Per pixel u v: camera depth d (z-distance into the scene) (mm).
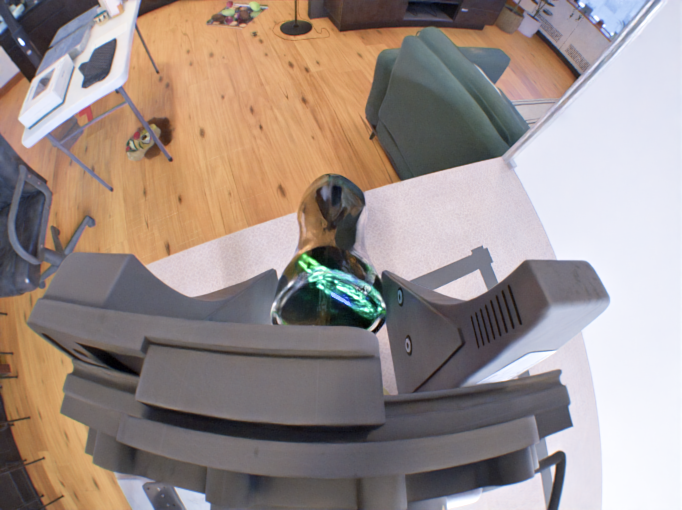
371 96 1240
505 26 2207
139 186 1377
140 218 1329
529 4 2324
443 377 74
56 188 1310
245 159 1479
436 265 501
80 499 788
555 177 476
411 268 495
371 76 1755
